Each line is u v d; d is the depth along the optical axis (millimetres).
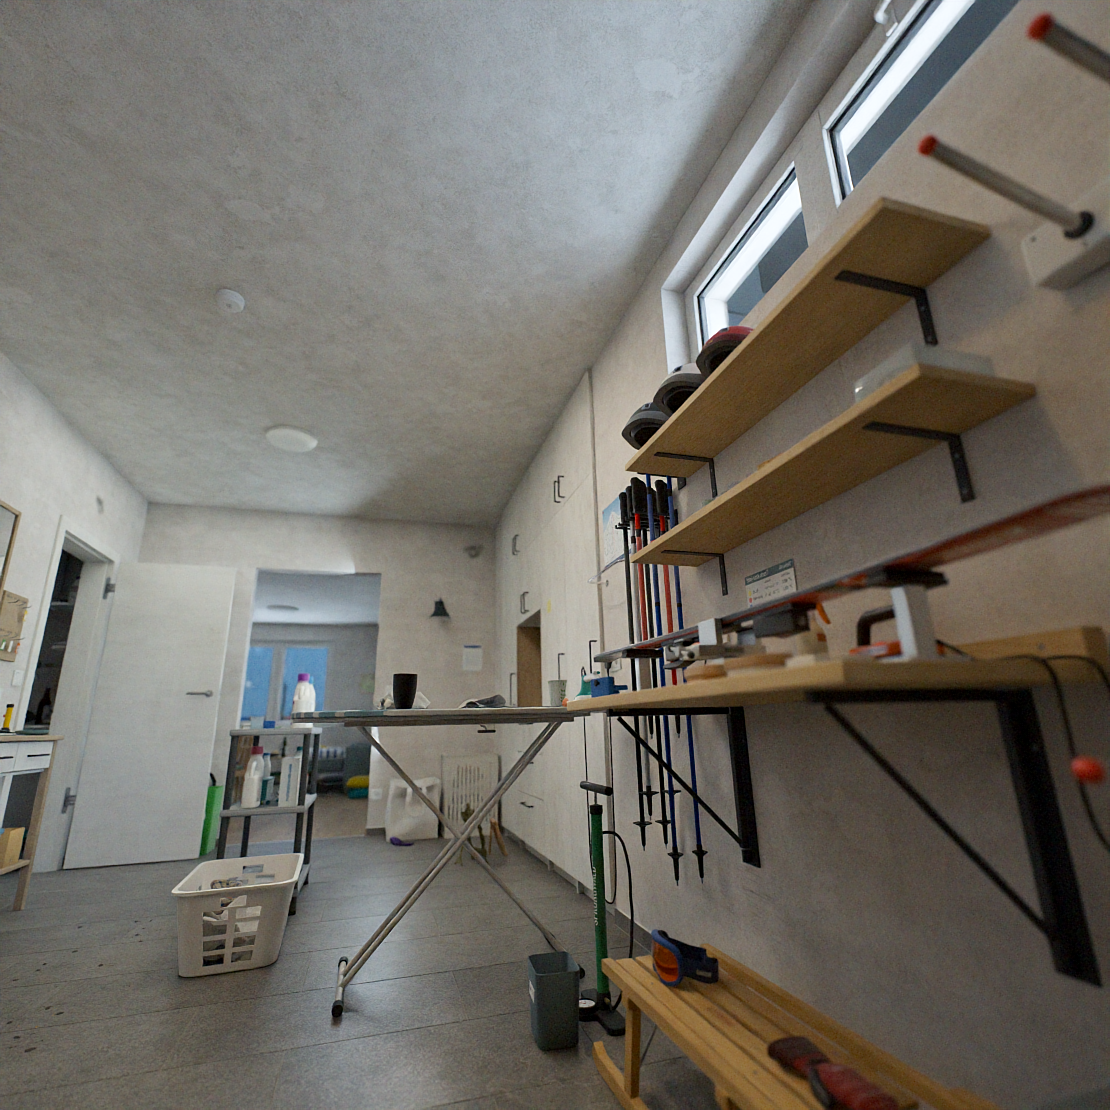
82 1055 1527
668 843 2055
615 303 2675
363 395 3357
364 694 10295
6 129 1846
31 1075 1442
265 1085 1376
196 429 3684
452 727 5001
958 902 1044
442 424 3698
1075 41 671
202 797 4006
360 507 5034
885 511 1246
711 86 1773
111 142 1895
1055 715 913
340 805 6592
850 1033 1072
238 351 2944
